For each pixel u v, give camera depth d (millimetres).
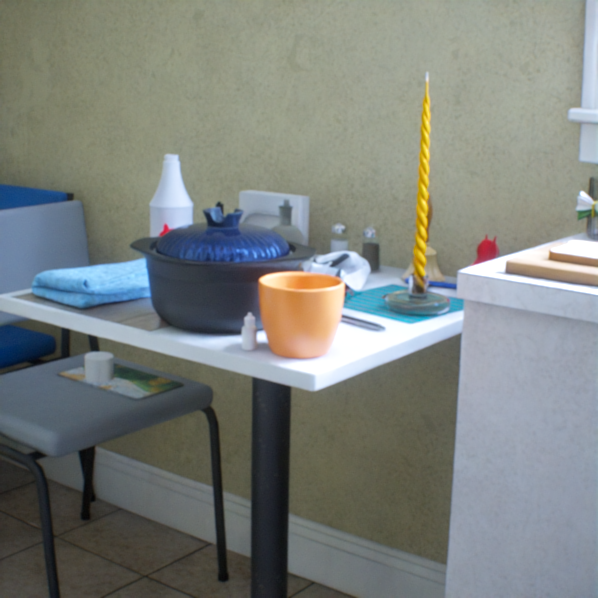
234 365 1526
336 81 2185
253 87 2316
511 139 1975
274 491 1953
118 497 2787
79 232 2483
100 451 2810
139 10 2481
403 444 2234
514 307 1475
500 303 1487
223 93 2369
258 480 1954
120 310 1752
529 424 1513
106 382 2297
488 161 2011
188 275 1584
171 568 2475
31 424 2046
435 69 2045
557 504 1506
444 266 2106
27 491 2873
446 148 2060
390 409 2239
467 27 1989
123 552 2545
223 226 1656
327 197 2247
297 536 2433
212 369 2525
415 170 2109
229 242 1606
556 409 1484
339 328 1678
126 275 1887
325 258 1962
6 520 2689
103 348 2745
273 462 1940
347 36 2151
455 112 2035
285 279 1577
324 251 2274
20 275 2356
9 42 2783
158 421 2202
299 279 1583
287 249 1669
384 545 2306
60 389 2253
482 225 2041
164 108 2483
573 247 1548
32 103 2763
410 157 2111
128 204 2605
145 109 2520
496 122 1987
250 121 2336
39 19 2697
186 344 1577
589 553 1487
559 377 1473
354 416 2298
